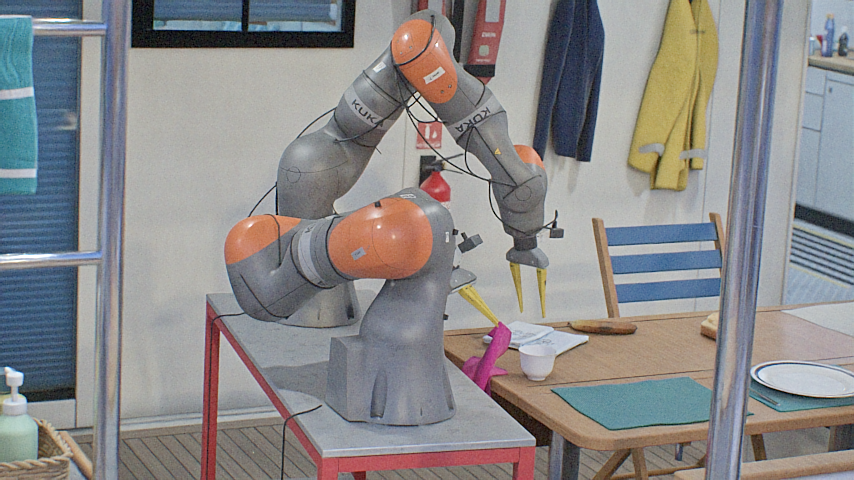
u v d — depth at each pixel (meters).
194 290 5.851
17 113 2.377
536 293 6.425
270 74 5.824
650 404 3.821
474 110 4.043
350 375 3.522
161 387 5.866
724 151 6.667
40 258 2.440
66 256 2.456
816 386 4.001
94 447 2.532
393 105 4.093
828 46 9.561
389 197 3.532
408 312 3.542
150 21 5.628
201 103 5.740
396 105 4.099
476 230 6.269
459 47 6.079
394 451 3.400
